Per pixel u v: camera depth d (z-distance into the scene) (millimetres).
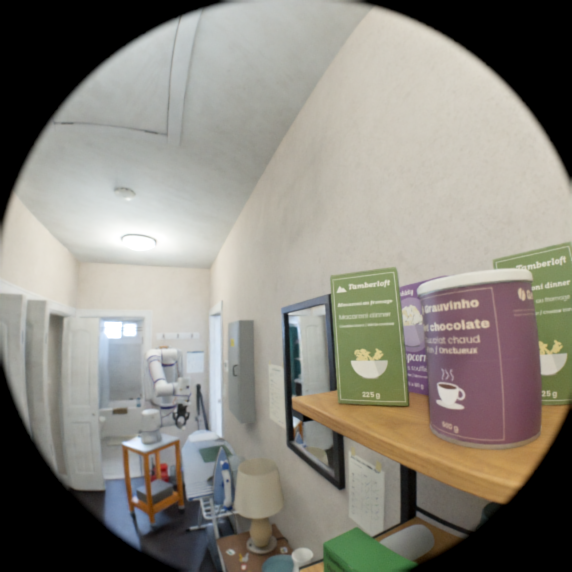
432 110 504
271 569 863
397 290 328
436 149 502
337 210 831
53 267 2248
